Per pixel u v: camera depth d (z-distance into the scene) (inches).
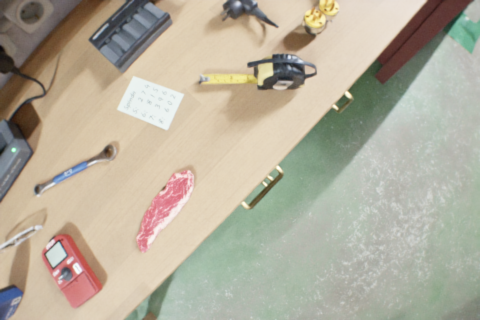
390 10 19.74
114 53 18.05
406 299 50.28
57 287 17.06
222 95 18.76
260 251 51.92
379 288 50.75
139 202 17.90
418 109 55.30
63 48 19.43
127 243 17.57
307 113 18.59
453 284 50.39
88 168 18.18
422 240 51.85
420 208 52.69
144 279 17.27
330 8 17.78
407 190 53.17
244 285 51.12
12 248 17.38
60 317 16.75
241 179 18.08
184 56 19.13
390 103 55.42
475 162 53.83
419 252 51.54
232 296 50.85
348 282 51.03
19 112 18.78
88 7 18.38
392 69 49.59
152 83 18.85
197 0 19.76
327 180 53.50
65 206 17.84
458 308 49.61
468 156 54.01
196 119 18.56
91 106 18.74
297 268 51.49
